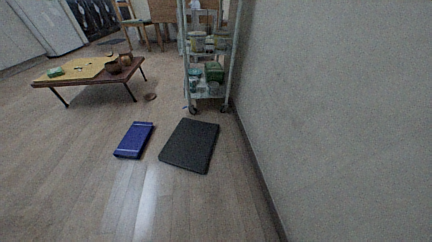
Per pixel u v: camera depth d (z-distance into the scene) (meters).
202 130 0.793
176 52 1.992
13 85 1.147
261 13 0.474
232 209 0.511
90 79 0.786
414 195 0.143
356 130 0.206
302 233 0.338
